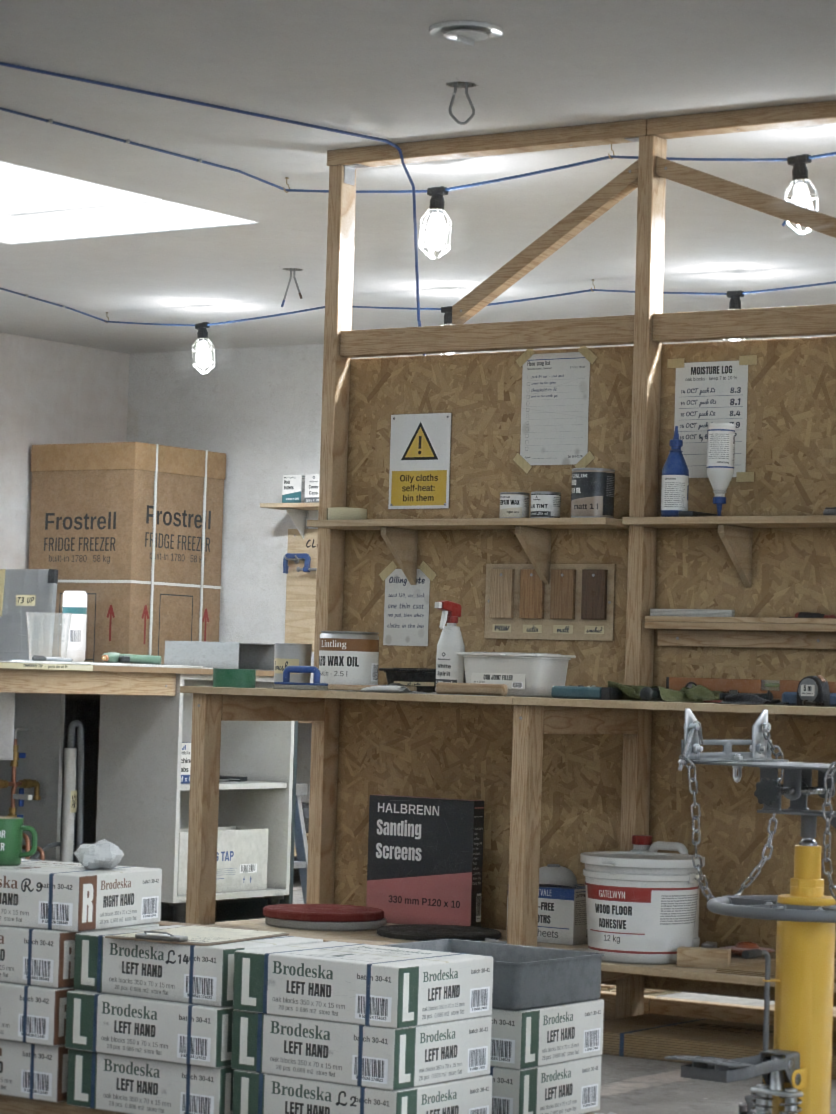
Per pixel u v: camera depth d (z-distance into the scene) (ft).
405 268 33.560
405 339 25.561
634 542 24.050
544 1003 17.757
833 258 31.753
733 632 23.664
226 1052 17.238
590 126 24.508
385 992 16.505
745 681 23.161
